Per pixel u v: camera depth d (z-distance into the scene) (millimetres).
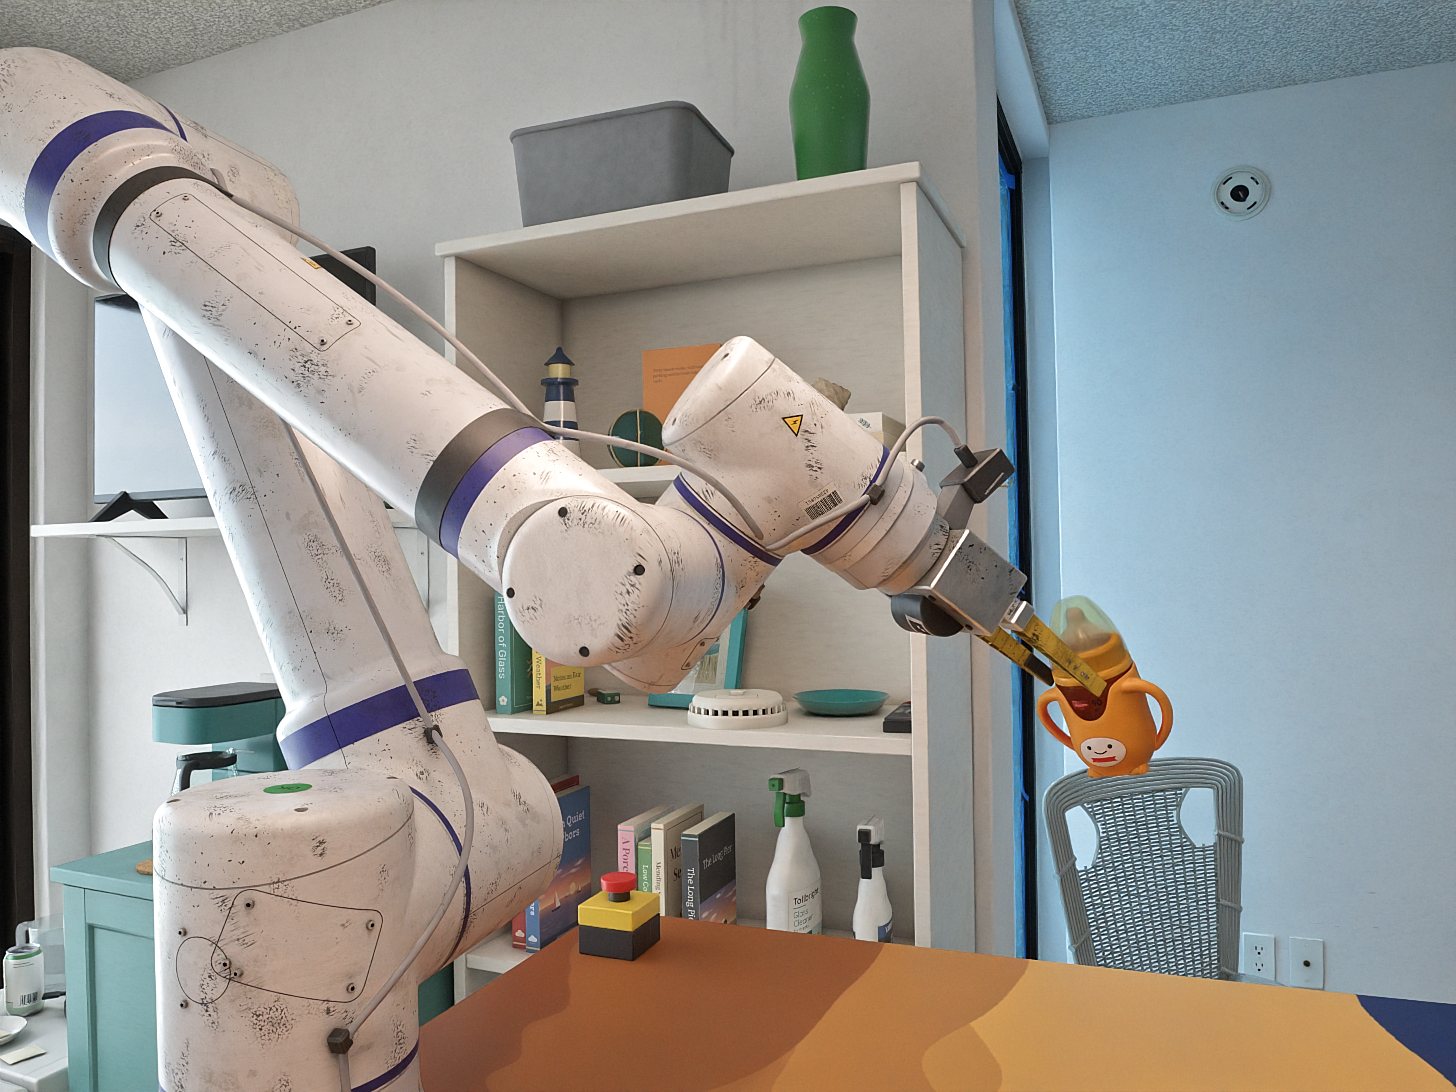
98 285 739
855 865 1556
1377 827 2284
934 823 1247
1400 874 2265
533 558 590
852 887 1558
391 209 1954
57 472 2223
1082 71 2296
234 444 810
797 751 1595
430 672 803
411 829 670
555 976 1065
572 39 1801
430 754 778
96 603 2270
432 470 618
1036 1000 984
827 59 1382
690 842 1385
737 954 1119
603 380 1736
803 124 1394
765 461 709
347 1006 607
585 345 1750
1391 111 2286
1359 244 2310
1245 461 2400
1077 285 2552
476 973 1507
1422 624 2255
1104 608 2520
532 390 1680
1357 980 2294
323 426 647
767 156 1654
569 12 1804
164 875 602
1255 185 2391
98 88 730
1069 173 2561
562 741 1740
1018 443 2656
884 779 1541
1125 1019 937
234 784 678
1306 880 2339
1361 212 2309
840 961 1094
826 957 1106
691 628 671
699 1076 849
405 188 1941
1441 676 2240
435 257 1911
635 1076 851
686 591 624
